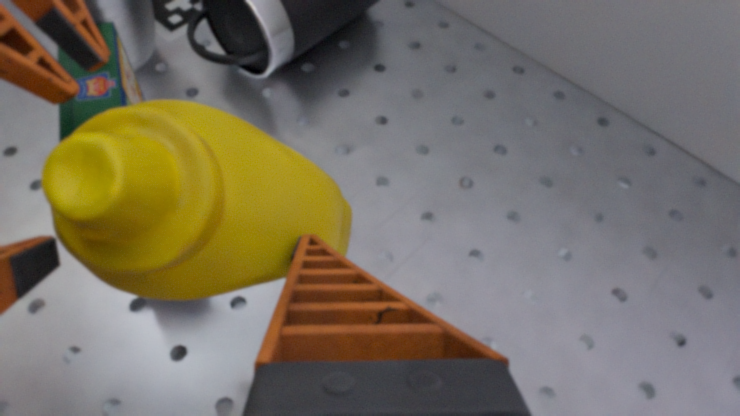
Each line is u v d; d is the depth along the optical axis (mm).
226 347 358
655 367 365
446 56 542
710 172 472
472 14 568
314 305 97
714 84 430
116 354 351
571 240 422
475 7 559
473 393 68
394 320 97
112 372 344
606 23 466
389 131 478
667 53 442
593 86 514
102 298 373
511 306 387
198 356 353
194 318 368
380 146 467
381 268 399
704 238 430
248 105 487
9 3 556
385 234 416
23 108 471
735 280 409
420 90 511
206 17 483
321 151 461
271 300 379
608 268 409
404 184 445
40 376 339
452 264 404
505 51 552
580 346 384
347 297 106
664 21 428
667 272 410
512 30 543
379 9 581
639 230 431
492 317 381
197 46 450
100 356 349
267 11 436
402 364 75
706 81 433
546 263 409
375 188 441
